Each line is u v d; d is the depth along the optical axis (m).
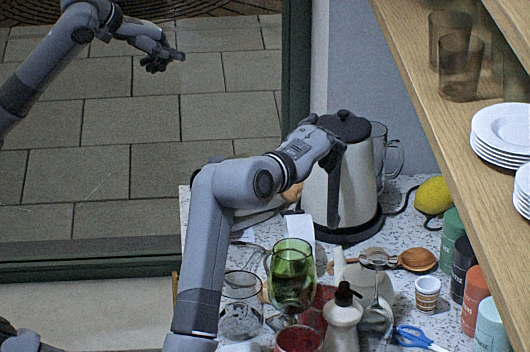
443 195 2.367
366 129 2.272
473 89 1.846
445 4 2.141
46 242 3.147
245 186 1.694
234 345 2.028
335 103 2.482
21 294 2.933
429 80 1.872
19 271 2.967
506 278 1.415
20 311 2.873
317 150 1.812
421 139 2.547
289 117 2.798
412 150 2.559
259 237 2.350
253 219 2.377
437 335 2.082
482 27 2.054
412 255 2.281
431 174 2.555
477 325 1.971
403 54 1.955
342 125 2.277
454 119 1.761
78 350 2.747
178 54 2.191
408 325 2.097
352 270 2.077
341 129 2.265
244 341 2.072
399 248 2.316
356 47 2.418
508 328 1.363
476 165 1.645
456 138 1.711
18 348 1.609
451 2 2.150
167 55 2.180
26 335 1.632
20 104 2.138
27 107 2.153
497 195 1.577
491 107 1.706
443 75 1.888
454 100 1.814
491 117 1.683
